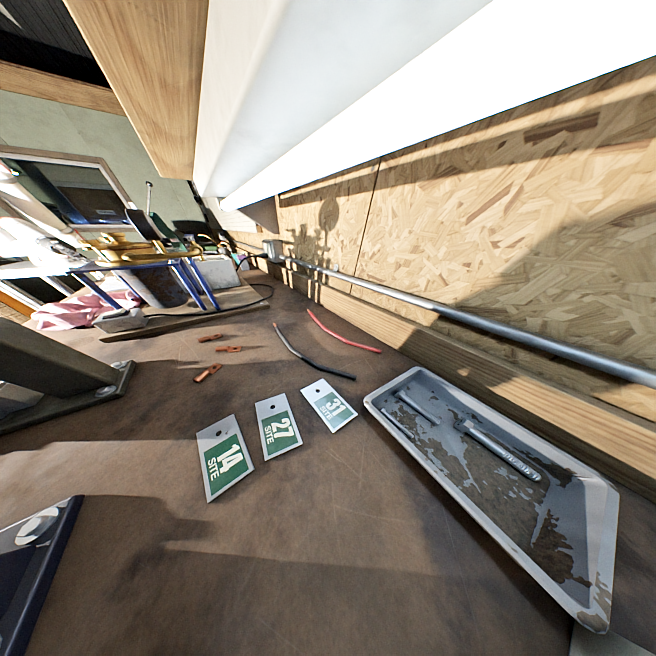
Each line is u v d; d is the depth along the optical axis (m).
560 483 0.154
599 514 0.122
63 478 0.161
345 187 0.293
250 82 0.086
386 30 0.063
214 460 0.171
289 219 0.495
